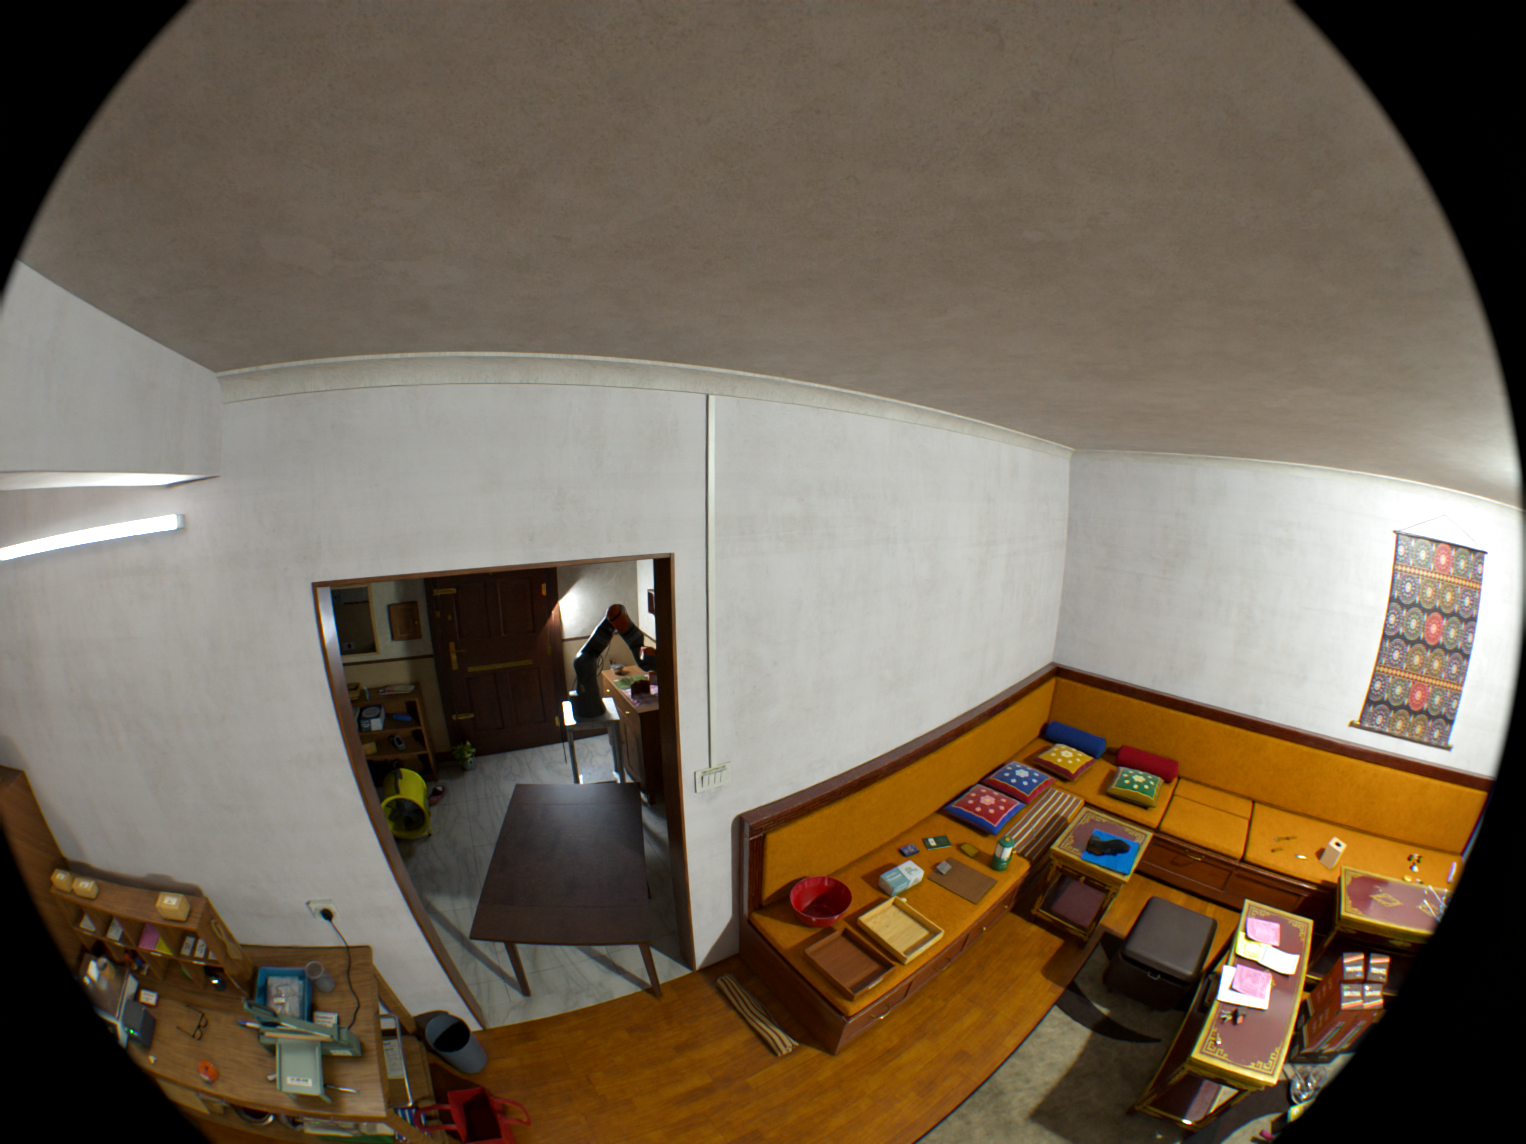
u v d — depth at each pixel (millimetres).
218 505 819
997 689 3006
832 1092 1186
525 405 1302
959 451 2403
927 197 483
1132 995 1144
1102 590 3127
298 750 1004
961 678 2701
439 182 391
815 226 598
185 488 740
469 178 401
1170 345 768
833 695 2116
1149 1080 653
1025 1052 1159
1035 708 3230
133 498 613
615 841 2050
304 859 987
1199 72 115
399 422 1111
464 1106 864
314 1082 387
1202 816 1910
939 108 308
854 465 2002
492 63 228
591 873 1810
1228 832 1663
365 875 1116
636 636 3309
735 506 1725
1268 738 1795
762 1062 1379
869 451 2040
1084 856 1801
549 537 1398
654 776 3455
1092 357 1009
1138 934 1318
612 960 1968
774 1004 1726
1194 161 229
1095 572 3174
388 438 1101
